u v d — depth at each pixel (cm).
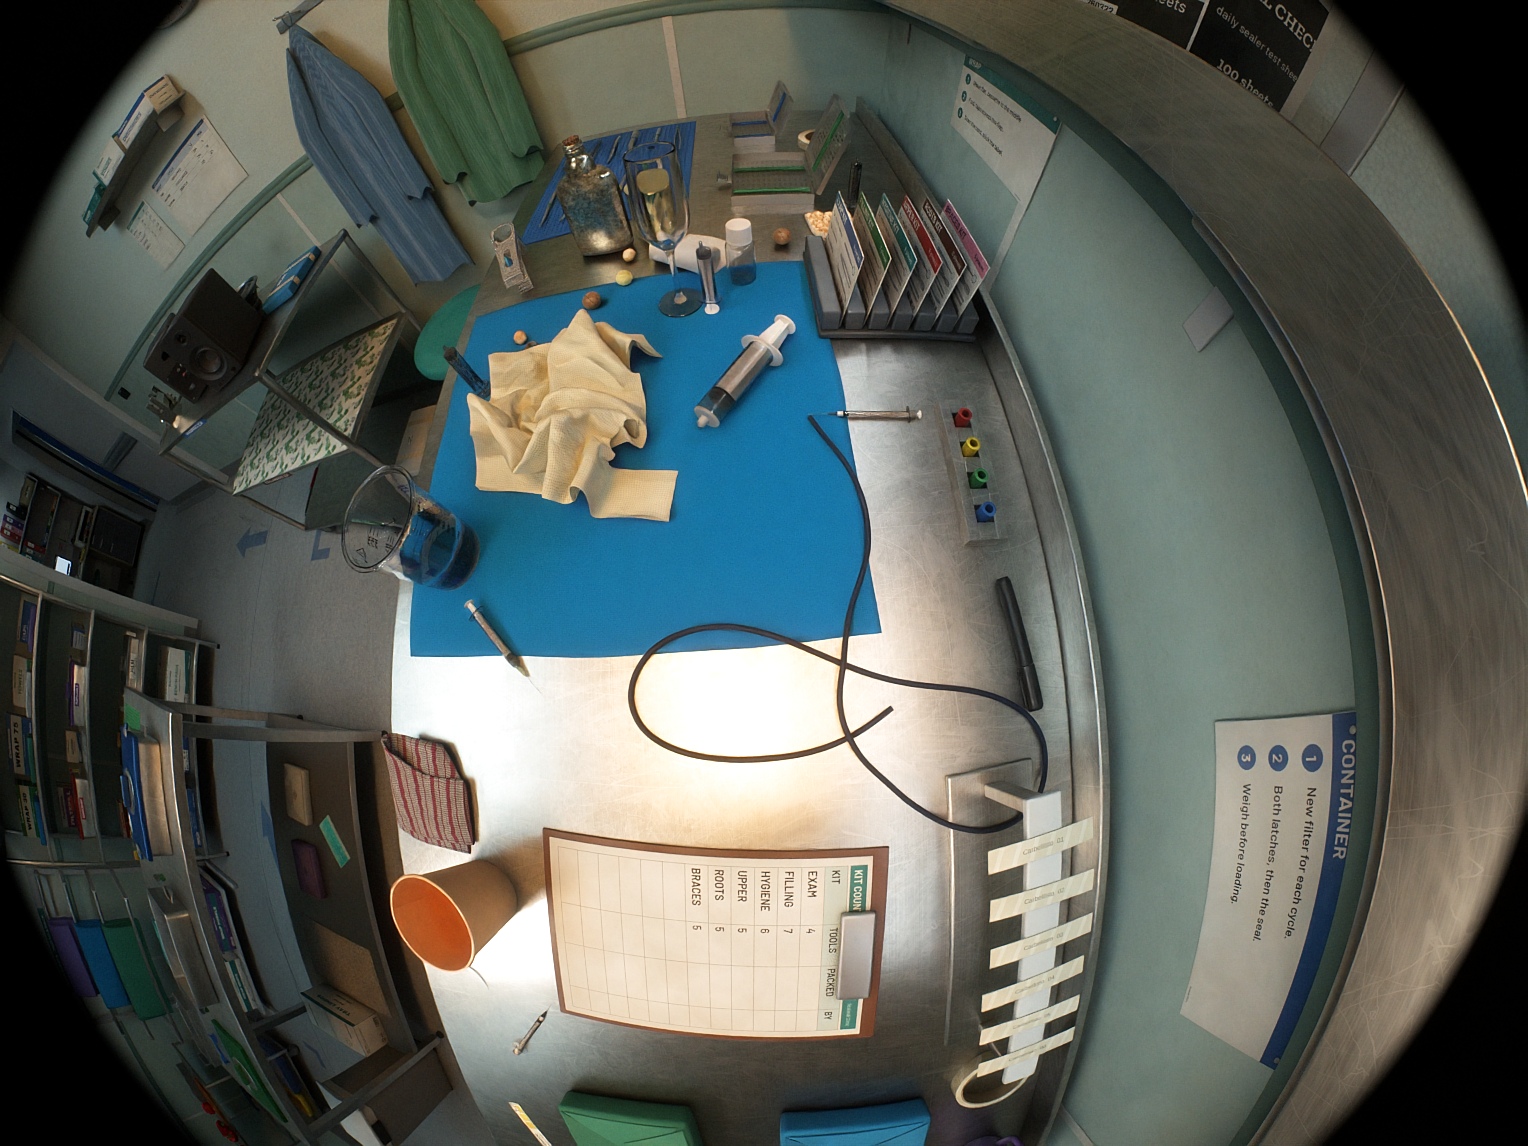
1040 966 22.3
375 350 101.3
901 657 39.4
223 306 45.9
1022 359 51.1
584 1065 27.6
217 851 100.4
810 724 38.1
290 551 146.5
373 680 129.2
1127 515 35.9
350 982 76.1
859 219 44.6
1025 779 34.9
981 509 39.8
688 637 40.5
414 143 61.0
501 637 41.0
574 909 33.3
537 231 59.6
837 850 34.7
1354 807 8.2
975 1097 23.7
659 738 38.2
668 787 37.0
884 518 43.0
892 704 38.3
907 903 33.0
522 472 41.4
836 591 41.0
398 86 40.3
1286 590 17.4
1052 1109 18.7
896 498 43.5
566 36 47.6
